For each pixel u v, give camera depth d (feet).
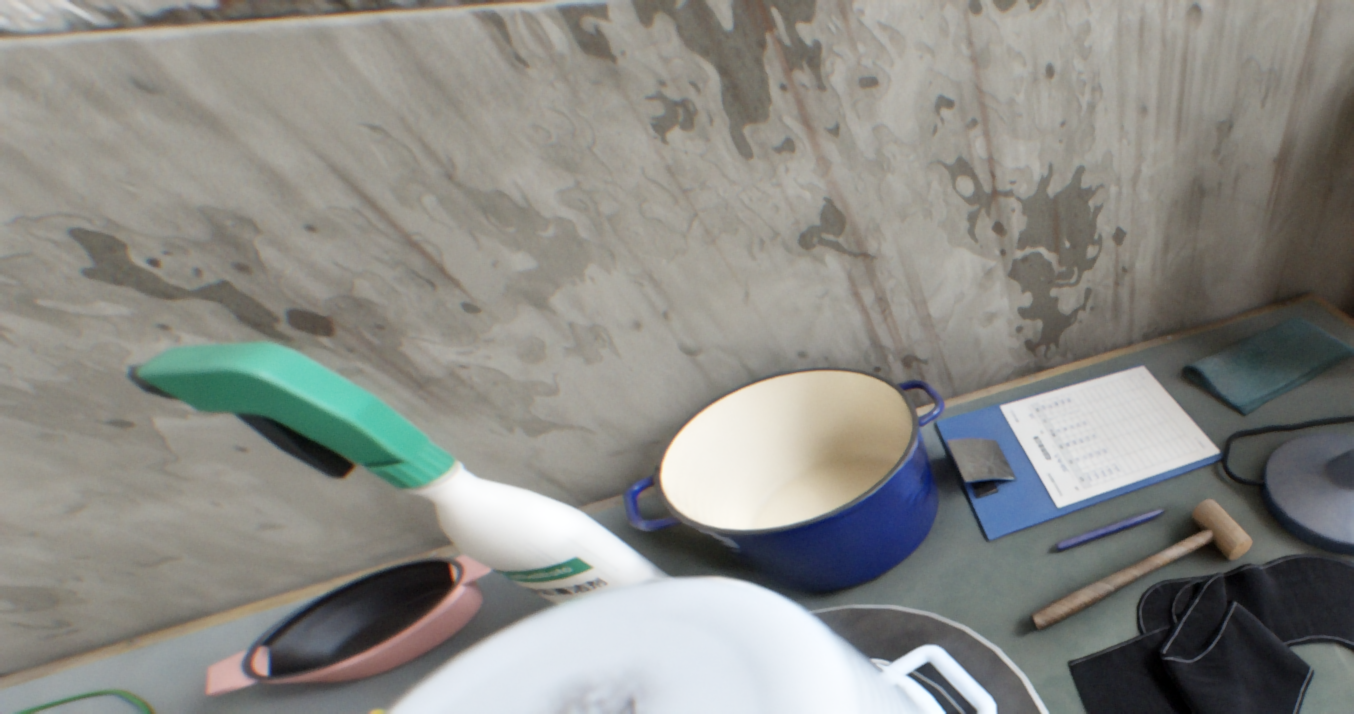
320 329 1.253
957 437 2.001
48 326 1.079
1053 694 1.411
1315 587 1.599
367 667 1.391
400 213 1.175
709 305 1.573
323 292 1.212
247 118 1.004
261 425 0.880
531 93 1.132
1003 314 2.032
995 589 1.610
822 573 1.475
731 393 1.586
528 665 0.604
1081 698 1.405
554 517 1.162
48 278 1.037
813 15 1.231
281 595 1.595
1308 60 1.827
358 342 1.298
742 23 1.192
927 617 1.209
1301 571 1.639
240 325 1.193
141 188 1.009
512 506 1.109
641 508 1.806
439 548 1.704
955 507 1.808
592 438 1.703
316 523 1.540
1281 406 2.132
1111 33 1.515
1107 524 1.763
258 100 0.995
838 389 1.716
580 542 1.205
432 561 1.526
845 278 1.685
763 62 1.251
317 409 0.852
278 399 0.831
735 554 1.395
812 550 1.375
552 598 1.301
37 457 1.204
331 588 1.610
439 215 1.203
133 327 1.128
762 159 1.380
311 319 1.235
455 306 1.328
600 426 1.687
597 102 1.183
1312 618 1.535
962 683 1.051
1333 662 1.466
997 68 1.458
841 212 1.547
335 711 1.384
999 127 1.565
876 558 1.531
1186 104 1.754
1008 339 2.126
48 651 1.482
